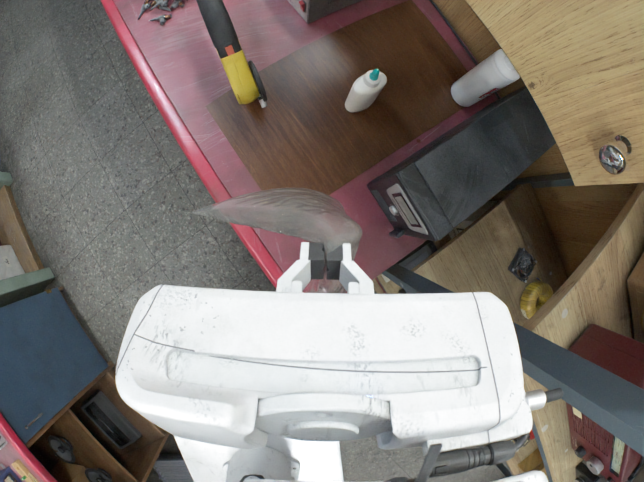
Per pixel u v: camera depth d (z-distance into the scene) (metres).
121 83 1.244
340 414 0.104
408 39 0.524
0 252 1.065
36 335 0.931
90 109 1.237
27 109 1.179
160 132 1.291
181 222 1.334
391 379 0.125
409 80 0.531
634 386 0.126
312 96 0.518
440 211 0.385
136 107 1.266
